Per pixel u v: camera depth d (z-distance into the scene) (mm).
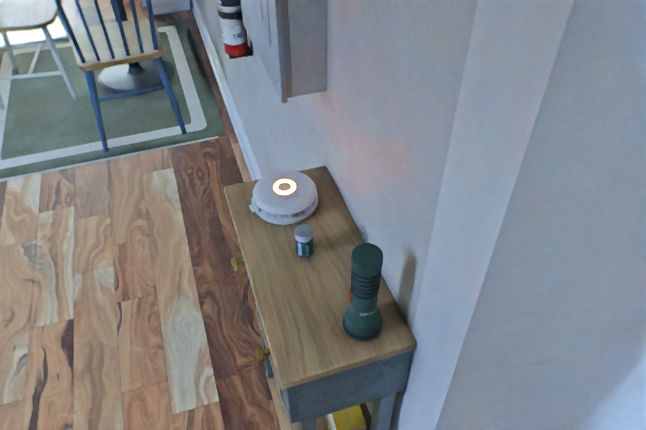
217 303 2021
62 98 3019
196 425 1689
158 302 2025
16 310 2002
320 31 983
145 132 2787
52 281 2099
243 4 1230
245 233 1068
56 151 2678
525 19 449
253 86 2020
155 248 2219
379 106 816
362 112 897
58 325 1954
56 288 2074
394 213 858
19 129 2811
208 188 2481
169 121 2856
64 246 2229
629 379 1054
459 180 624
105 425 1690
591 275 700
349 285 975
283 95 1043
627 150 539
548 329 773
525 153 493
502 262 609
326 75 1051
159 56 2485
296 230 991
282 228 1077
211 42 3228
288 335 901
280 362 865
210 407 1731
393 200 849
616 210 611
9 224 2321
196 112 2914
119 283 2090
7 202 2420
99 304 2020
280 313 932
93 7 3874
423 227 757
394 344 888
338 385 915
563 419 1096
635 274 740
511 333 743
